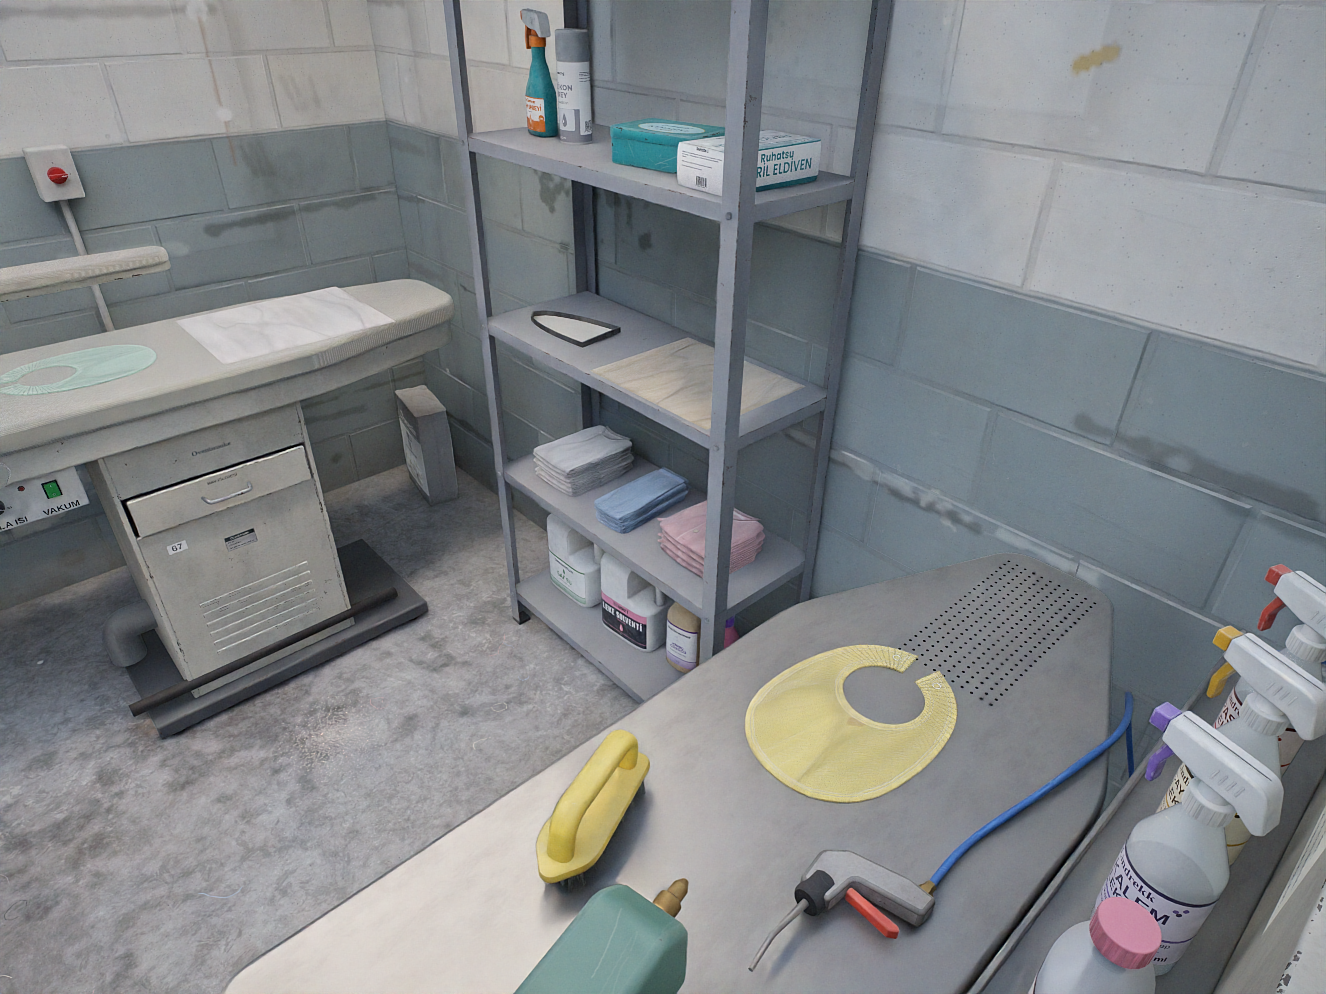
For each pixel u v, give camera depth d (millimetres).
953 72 1253
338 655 2294
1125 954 484
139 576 1982
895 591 1143
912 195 1374
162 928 1642
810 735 923
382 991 689
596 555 2231
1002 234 1286
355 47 2458
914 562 1654
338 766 1978
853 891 749
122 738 2039
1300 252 1020
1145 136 1098
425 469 2842
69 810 1865
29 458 1591
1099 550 1355
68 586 2526
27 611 2427
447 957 713
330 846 1800
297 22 2328
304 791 1917
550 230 2163
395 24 2362
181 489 1827
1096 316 1228
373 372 2038
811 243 1561
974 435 1450
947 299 1395
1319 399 1059
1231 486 1173
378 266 2777
